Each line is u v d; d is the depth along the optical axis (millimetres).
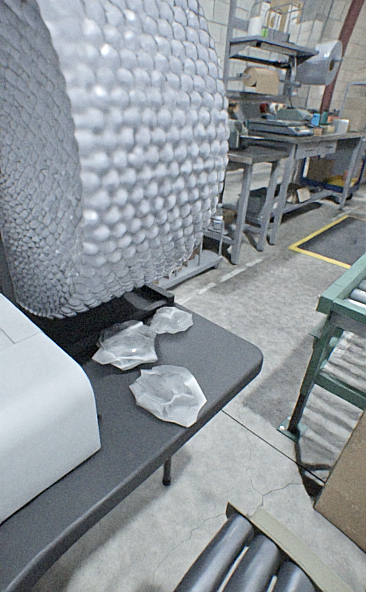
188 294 2238
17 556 406
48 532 426
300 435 1330
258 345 1811
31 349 480
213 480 1168
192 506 1088
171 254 636
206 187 581
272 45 2626
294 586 361
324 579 372
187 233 620
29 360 461
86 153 401
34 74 421
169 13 459
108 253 493
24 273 699
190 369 696
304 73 3299
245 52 5167
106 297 613
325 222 3643
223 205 3333
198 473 1189
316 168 4361
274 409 1446
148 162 463
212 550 383
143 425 576
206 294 2247
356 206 4279
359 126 3470
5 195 627
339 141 4478
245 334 1889
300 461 1238
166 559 954
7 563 402
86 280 525
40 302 705
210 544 393
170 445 551
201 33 503
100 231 461
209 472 1194
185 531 1020
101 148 407
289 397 1507
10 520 437
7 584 389
